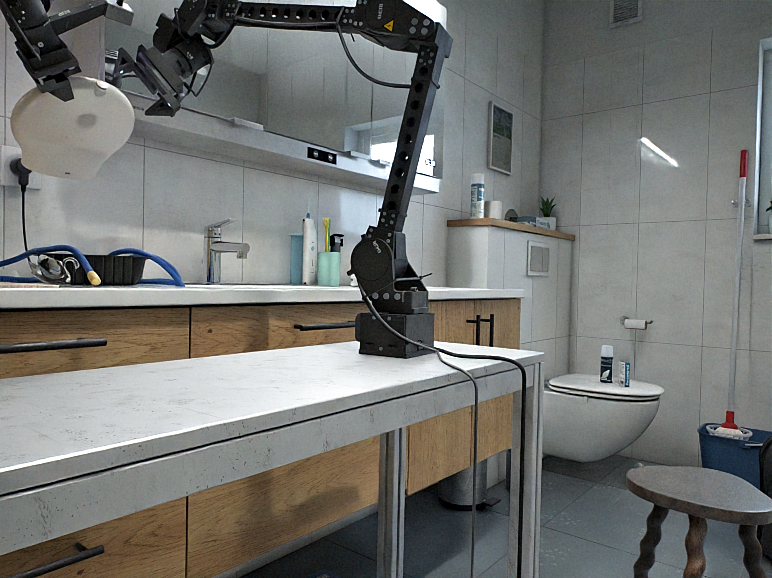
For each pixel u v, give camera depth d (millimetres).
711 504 1094
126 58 1050
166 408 505
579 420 2437
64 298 794
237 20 1036
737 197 2592
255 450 494
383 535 1157
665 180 2784
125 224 1363
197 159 1509
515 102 2939
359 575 1681
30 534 356
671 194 2767
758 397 2540
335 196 1921
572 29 3082
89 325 833
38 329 780
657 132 2807
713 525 2089
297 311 1151
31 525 356
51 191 1234
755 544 1187
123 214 1358
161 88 1056
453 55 2467
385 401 639
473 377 788
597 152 2993
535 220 2809
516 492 972
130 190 1370
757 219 2659
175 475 434
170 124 1289
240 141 1439
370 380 669
